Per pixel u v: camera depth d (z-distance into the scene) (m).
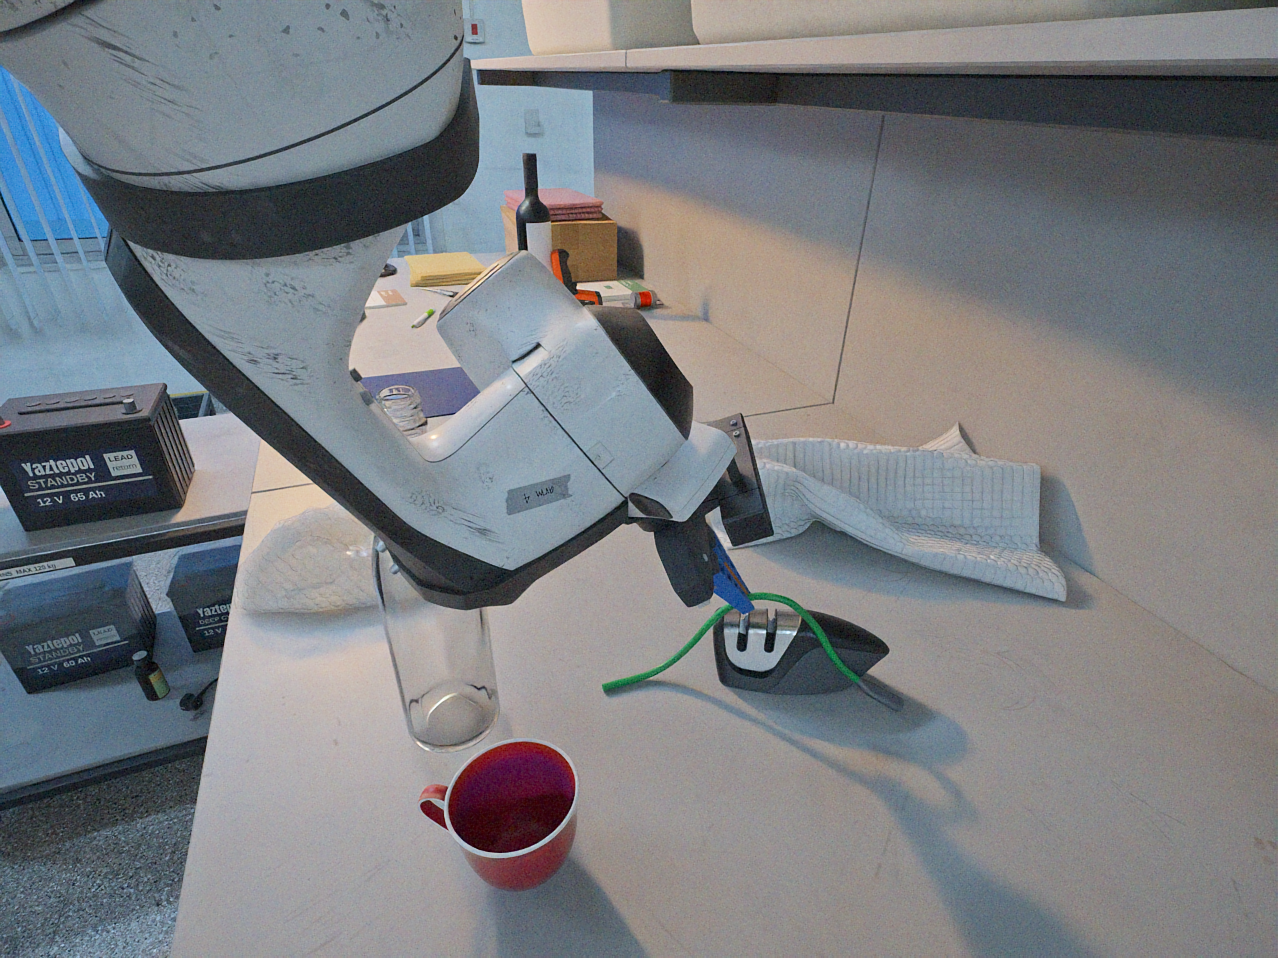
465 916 0.444
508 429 0.336
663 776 0.537
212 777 0.527
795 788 0.531
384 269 1.834
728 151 1.347
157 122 0.153
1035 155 0.753
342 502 0.283
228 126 0.156
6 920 1.359
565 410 0.333
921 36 0.400
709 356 1.356
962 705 0.606
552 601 0.713
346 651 0.644
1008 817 0.514
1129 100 0.482
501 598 0.356
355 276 0.205
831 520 0.780
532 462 0.334
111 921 1.362
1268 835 0.506
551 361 0.342
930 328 0.938
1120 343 0.702
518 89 3.195
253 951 0.424
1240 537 0.631
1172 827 0.510
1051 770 0.550
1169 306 0.653
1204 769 0.554
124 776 1.640
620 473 0.351
